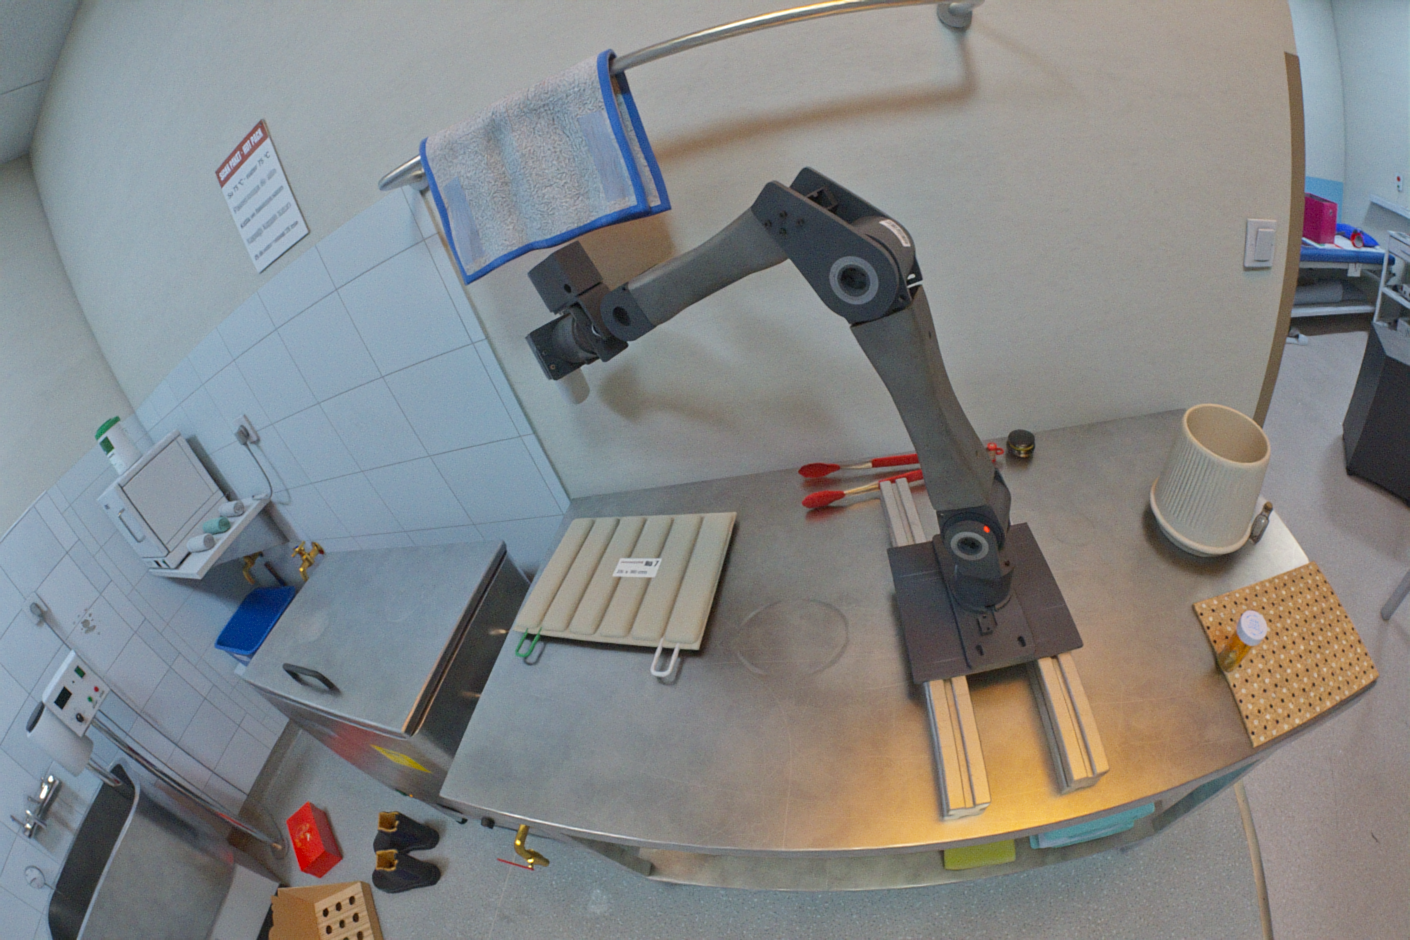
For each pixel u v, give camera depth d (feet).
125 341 3.277
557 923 3.127
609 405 2.842
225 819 3.377
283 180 2.176
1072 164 1.592
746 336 2.457
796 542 2.343
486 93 1.872
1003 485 1.404
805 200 1.045
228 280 2.676
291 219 2.335
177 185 2.204
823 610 1.984
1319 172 3.937
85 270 2.766
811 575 2.155
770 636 1.966
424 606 2.692
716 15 1.564
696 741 1.678
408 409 3.087
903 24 1.439
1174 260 1.661
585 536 2.773
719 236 1.266
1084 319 2.004
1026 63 1.388
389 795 4.514
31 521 2.446
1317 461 3.344
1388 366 1.858
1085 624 1.462
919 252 2.037
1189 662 1.127
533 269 1.745
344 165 2.130
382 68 1.789
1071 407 2.301
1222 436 1.402
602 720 1.857
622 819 1.488
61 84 1.395
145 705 3.429
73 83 1.440
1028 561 1.631
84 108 1.642
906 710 1.515
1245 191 1.274
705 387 2.672
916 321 1.125
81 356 3.183
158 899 1.858
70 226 2.426
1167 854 1.878
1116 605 1.453
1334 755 1.303
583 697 1.974
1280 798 1.496
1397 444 1.916
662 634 2.075
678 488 2.977
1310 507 3.057
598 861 3.585
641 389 2.744
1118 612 1.427
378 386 3.012
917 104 1.642
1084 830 1.819
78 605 2.898
